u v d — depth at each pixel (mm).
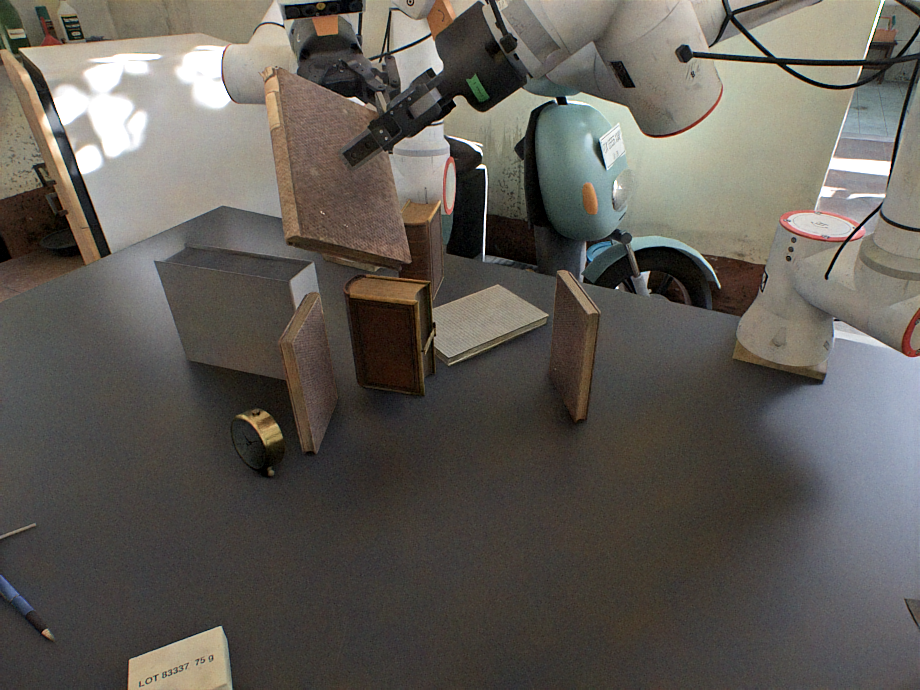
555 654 600
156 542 717
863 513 743
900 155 726
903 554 693
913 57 479
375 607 644
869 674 581
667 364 1005
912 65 6546
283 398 940
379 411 912
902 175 726
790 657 596
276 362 961
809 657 595
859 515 740
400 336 886
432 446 848
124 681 582
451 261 1334
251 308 913
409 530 728
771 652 600
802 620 628
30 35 2928
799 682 576
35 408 925
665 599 649
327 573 679
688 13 477
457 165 2044
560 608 641
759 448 839
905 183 725
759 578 669
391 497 771
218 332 965
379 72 680
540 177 1832
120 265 1332
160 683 554
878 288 795
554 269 1986
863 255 805
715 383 961
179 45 1720
